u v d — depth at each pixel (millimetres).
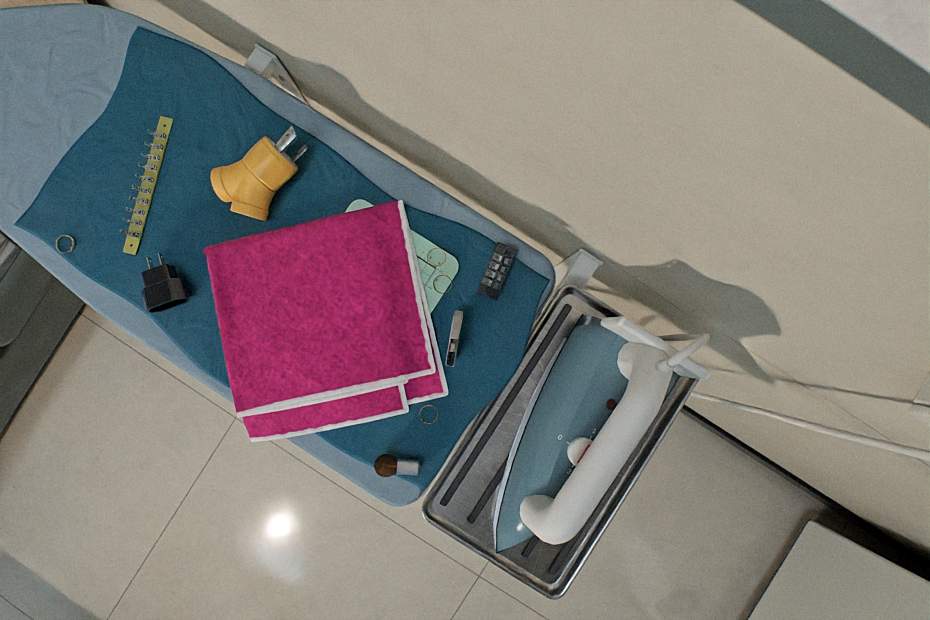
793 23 162
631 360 402
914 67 150
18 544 1290
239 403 478
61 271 495
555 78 274
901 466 569
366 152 500
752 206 274
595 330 445
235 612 1285
